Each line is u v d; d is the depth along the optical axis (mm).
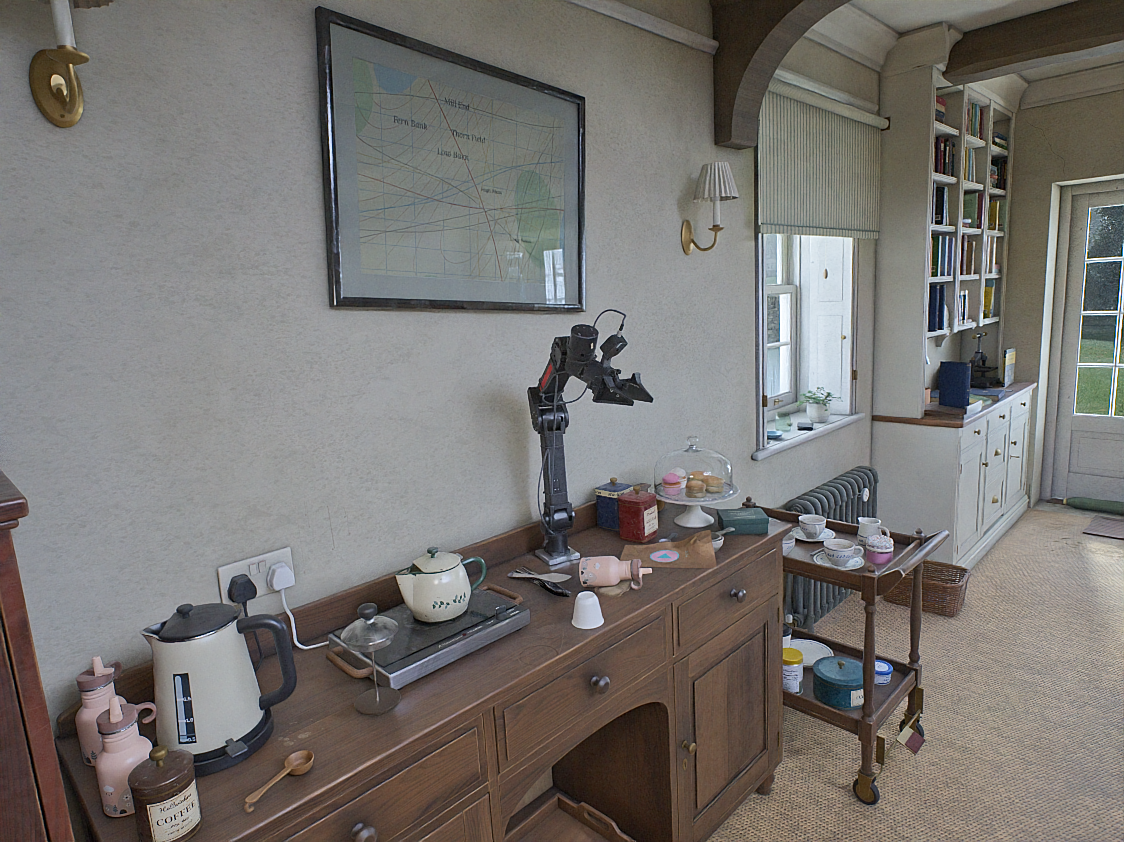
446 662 1307
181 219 1255
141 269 1216
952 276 3711
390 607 1593
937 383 4384
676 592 1608
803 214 2806
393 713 1179
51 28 1100
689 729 1739
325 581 1516
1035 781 2134
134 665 1262
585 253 1975
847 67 3106
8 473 1109
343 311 1492
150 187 1216
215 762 1047
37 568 1147
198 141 1263
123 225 1192
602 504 2032
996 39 3139
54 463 1151
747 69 2298
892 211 3421
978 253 4043
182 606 1081
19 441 1116
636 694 1567
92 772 1068
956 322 3776
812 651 2486
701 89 2341
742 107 2381
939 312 3594
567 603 1564
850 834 1970
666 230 2271
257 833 939
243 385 1357
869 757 2041
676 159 2277
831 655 2433
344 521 1536
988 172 3965
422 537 1688
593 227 2024
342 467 1522
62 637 1180
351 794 1060
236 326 1338
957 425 3359
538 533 1912
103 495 1205
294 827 998
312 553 1489
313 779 1024
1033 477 4564
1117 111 3957
